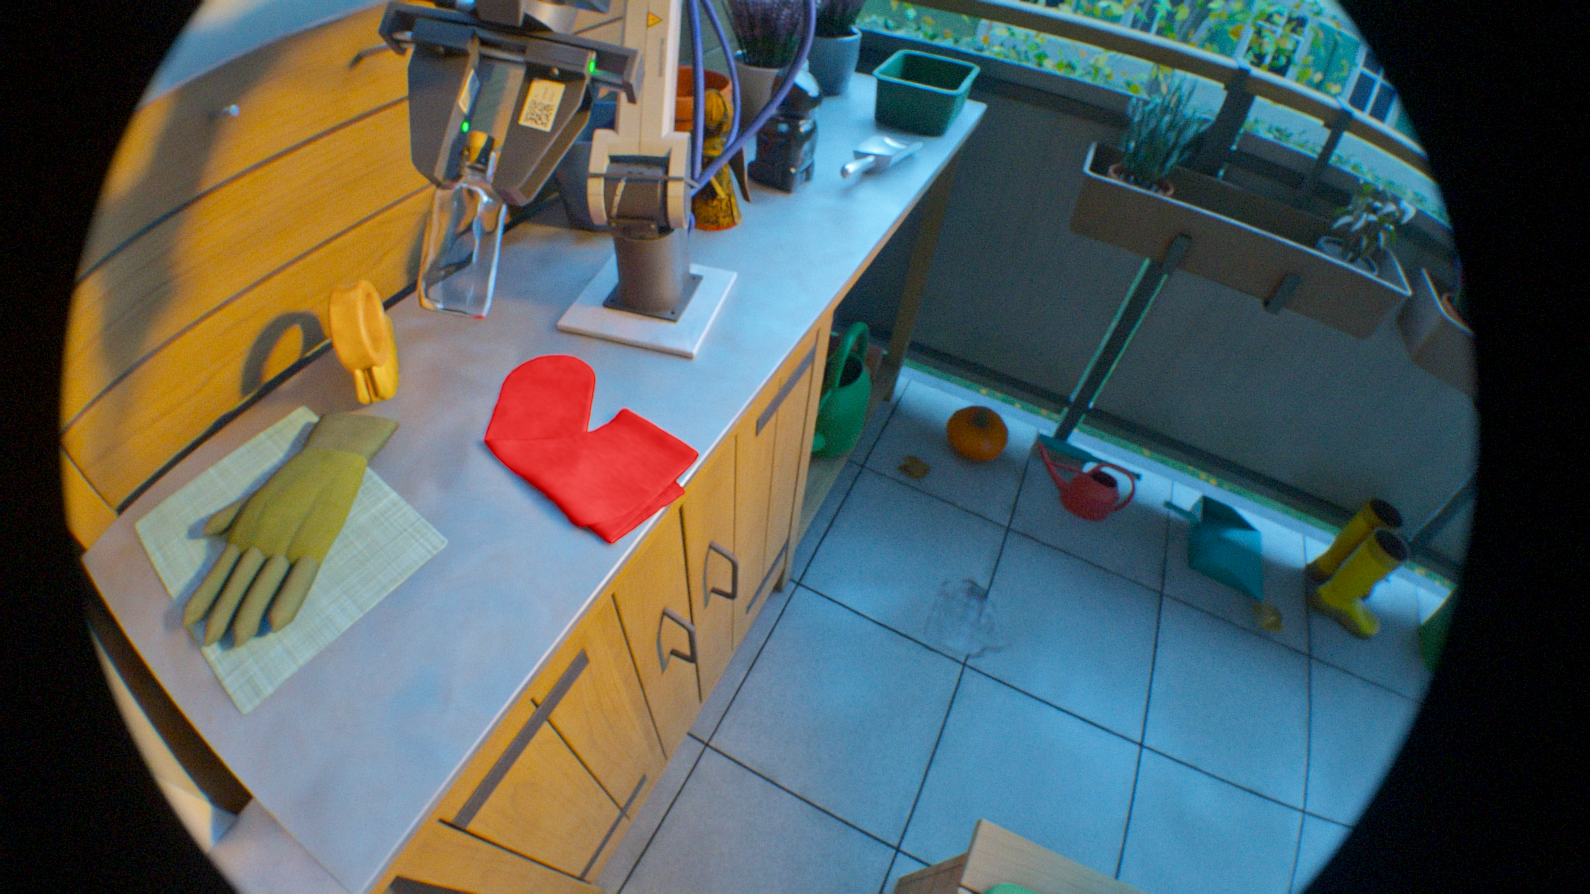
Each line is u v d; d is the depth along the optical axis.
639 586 0.596
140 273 0.431
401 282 0.689
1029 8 1.087
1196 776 1.132
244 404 0.624
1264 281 1.020
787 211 0.856
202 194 0.466
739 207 0.827
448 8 0.322
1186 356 1.399
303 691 0.386
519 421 0.562
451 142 0.321
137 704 0.389
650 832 1.046
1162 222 1.047
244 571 0.423
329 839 0.327
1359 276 0.920
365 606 0.432
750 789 1.106
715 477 0.673
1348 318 0.976
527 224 0.801
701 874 1.004
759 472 0.827
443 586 0.450
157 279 0.448
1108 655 1.311
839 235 0.819
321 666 0.400
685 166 0.578
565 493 0.498
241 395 0.561
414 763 0.364
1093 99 1.154
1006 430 1.639
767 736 1.173
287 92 0.489
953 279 1.574
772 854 1.033
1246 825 1.059
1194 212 1.006
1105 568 1.466
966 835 1.063
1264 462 1.462
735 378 0.620
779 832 1.058
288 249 0.552
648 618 0.655
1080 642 1.331
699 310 0.678
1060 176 1.284
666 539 0.612
